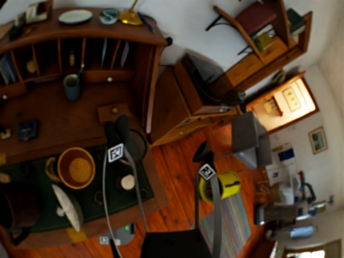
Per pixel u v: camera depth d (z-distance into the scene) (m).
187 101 0.680
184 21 0.466
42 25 0.087
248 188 2.178
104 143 0.385
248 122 1.654
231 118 2.188
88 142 0.351
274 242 1.479
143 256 0.055
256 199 2.261
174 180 1.329
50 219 0.170
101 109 0.388
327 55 0.660
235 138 1.735
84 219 0.247
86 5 0.194
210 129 2.059
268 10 0.294
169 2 0.335
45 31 0.098
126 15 0.259
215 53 0.796
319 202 1.380
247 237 1.657
